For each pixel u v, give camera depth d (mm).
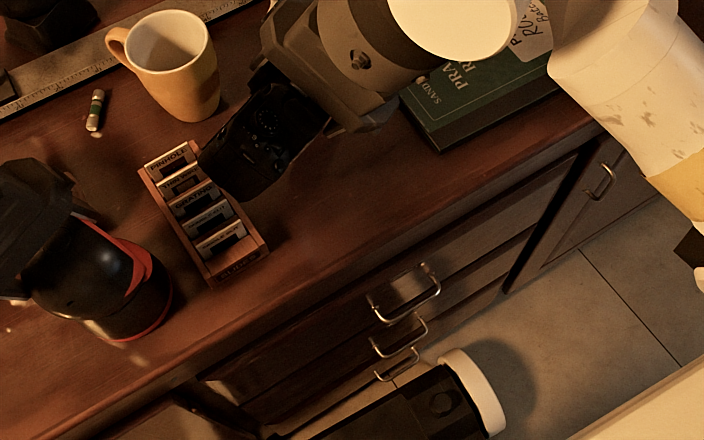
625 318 1439
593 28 320
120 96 712
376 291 762
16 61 743
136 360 571
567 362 1399
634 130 320
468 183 641
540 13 725
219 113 695
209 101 658
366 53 353
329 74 423
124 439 679
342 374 1068
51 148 683
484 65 694
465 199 649
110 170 667
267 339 701
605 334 1424
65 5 716
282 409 1024
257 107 485
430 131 657
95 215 489
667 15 293
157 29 637
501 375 1392
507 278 1336
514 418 1349
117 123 695
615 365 1391
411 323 1044
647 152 330
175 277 607
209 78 629
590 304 1457
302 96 488
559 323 1440
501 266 1079
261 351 708
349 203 636
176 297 598
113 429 663
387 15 321
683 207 345
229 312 589
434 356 1418
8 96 673
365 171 653
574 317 1445
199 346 577
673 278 1478
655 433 70
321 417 1367
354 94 427
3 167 412
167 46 661
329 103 449
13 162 423
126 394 563
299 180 651
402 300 876
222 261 581
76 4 729
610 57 292
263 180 491
